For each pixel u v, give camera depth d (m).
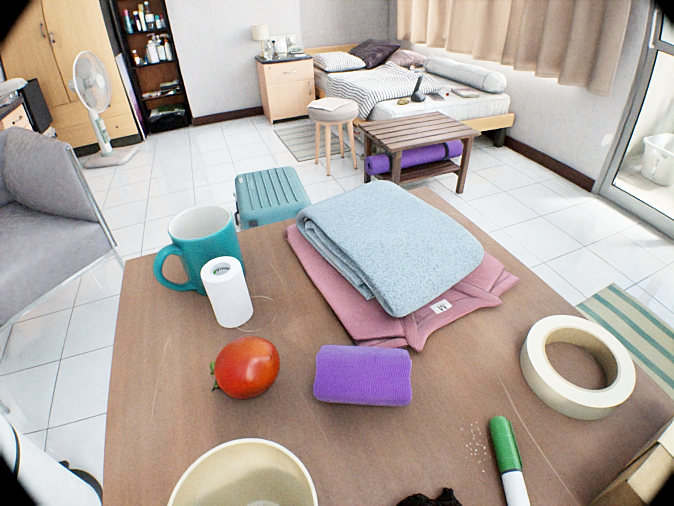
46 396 1.095
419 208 0.473
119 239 1.837
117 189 2.313
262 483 0.258
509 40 2.175
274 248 0.527
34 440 0.961
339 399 0.298
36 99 2.109
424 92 2.360
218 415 0.324
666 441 0.212
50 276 1.077
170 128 3.188
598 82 1.686
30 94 2.023
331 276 0.454
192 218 0.450
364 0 3.472
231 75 3.150
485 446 0.293
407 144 1.739
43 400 1.081
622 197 1.900
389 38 3.778
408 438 0.303
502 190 2.105
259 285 0.465
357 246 0.413
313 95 3.158
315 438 0.306
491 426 0.295
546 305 0.418
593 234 1.728
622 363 0.319
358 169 2.393
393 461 0.288
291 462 0.234
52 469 0.679
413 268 0.392
